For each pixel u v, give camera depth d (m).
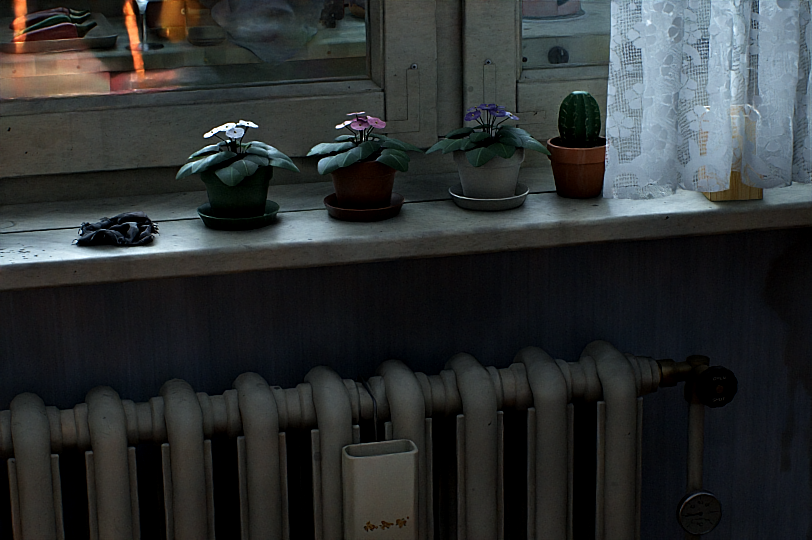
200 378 2.644
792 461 2.880
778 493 2.889
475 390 2.556
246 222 2.512
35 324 2.574
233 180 2.467
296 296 2.643
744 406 2.837
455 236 2.509
